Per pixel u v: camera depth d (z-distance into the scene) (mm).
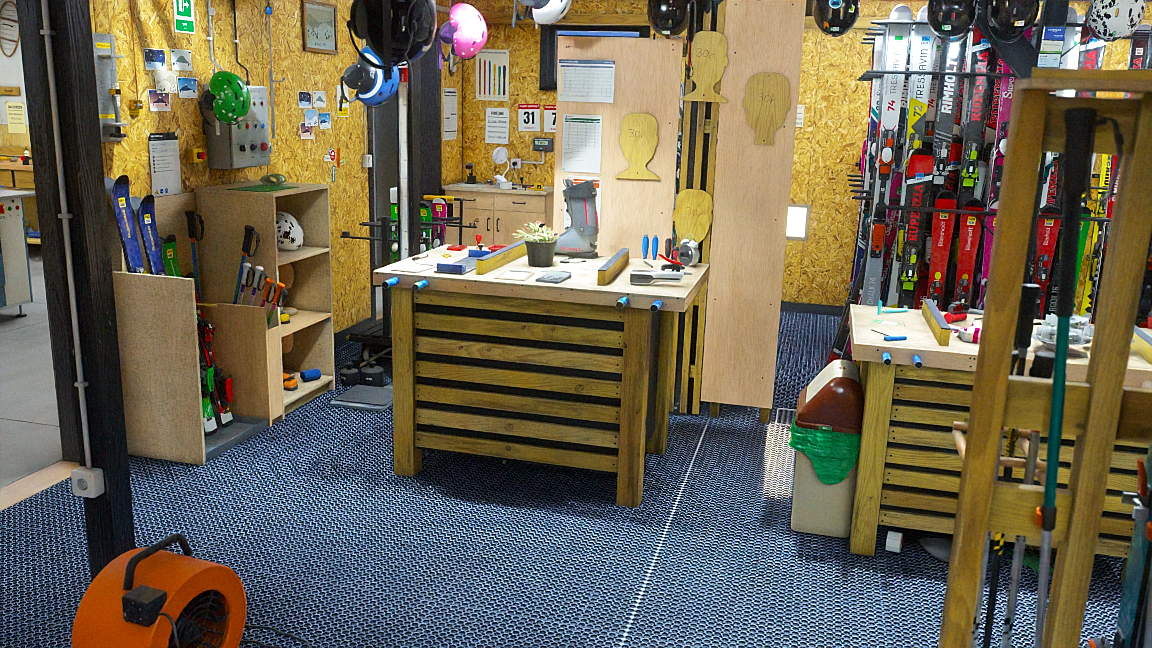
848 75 7271
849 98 7306
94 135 2683
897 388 3464
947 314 3781
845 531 3744
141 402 4273
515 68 7921
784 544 3686
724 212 4836
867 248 5376
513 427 4051
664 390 4496
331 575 3340
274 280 4710
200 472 4195
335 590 3249
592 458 3988
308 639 2948
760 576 3444
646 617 3147
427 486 4130
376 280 4010
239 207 4670
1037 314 4630
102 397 2806
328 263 5207
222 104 4289
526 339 3971
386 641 2951
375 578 3339
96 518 2899
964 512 1693
